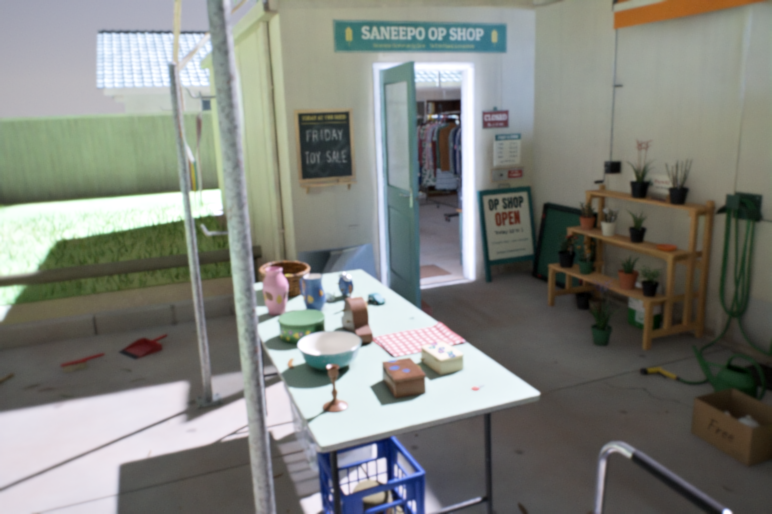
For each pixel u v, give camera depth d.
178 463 3.001
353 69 5.190
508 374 2.166
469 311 5.096
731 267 4.080
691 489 1.243
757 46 3.721
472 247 5.979
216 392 3.762
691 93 4.214
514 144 5.929
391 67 4.918
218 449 3.116
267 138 5.918
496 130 5.833
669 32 4.325
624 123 4.839
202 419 3.431
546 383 3.729
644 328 4.155
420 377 2.026
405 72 4.578
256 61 5.989
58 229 9.548
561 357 4.104
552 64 5.591
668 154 4.465
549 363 4.016
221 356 4.324
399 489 2.655
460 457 2.971
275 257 6.270
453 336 2.508
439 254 7.119
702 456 2.902
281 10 4.872
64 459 3.067
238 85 7.245
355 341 2.331
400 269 5.248
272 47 5.223
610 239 4.625
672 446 2.997
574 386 3.676
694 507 2.539
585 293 5.103
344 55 5.137
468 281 5.975
